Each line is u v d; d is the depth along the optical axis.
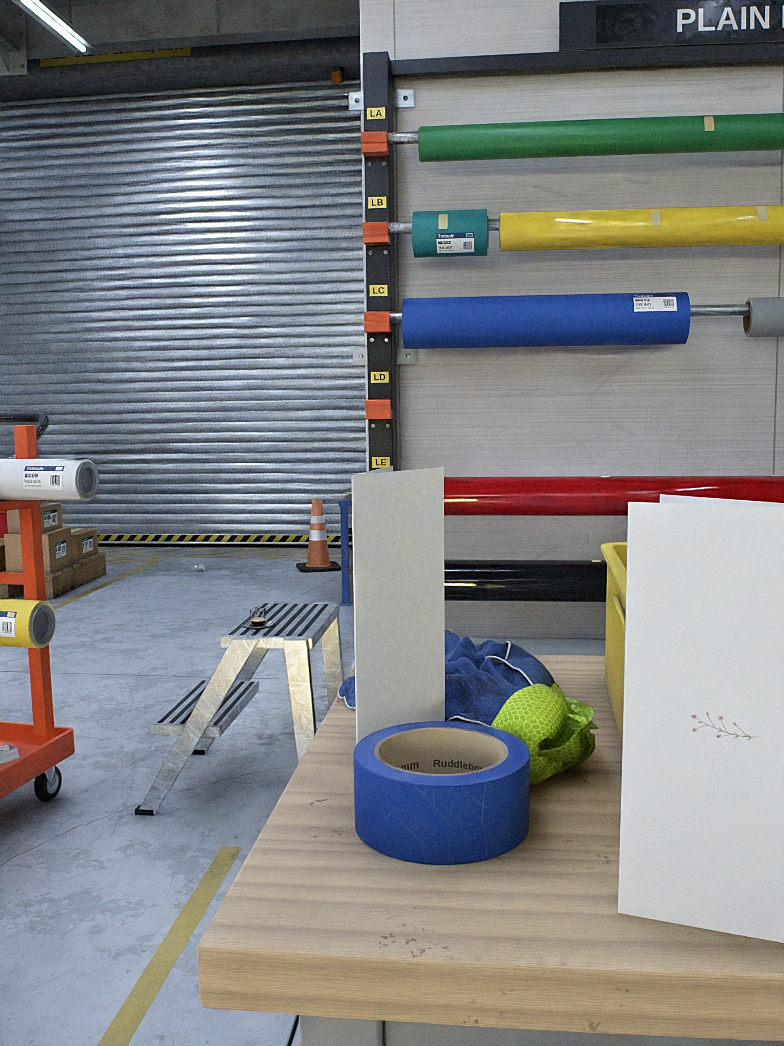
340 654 2.772
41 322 7.056
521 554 2.785
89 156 6.843
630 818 0.462
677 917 0.459
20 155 6.905
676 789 0.451
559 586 2.575
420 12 2.621
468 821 0.522
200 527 7.106
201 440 7.019
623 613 0.665
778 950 0.434
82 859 2.196
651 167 2.601
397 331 2.745
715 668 0.437
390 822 0.531
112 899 2.014
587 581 2.564
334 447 6.903
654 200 2.612
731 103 2.554
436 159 2.512
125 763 2.799
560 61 2.537
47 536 5.237
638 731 0.455
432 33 2.624
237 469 7.012
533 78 2.608
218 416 6.977
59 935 1.873
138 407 7.042
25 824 2.385
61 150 6.861
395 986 0.438
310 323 6.810
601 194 2.627
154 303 6.925
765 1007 0.418
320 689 3.517
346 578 4.989
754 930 0.445
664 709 0.449
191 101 6.706
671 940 0.445
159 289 6.911
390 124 2.584
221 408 6.968
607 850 0.538
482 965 0.432
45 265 6.987
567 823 0.574
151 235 6.874
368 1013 0.441
